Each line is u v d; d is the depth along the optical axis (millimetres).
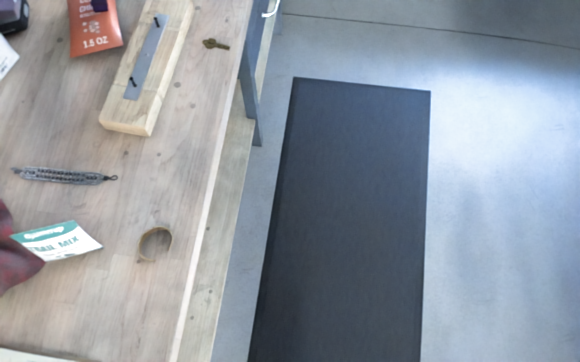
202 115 964
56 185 913
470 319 1686
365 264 1751
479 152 1922
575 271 1740
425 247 1783
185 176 916
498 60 2083
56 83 998
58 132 955
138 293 836
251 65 1495
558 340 1651
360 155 1912
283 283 1730
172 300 830
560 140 1938
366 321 1678
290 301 1706
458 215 1827
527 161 1905
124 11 1065
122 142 944
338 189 1860
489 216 1824
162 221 883
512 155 1916
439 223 1816
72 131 955
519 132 1953
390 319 1679
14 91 993
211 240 1588
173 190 905
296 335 1664
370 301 1703
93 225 882
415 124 1960
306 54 2107
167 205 895
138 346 803
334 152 1919
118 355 798
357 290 1717
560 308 1692
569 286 1720
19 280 826
